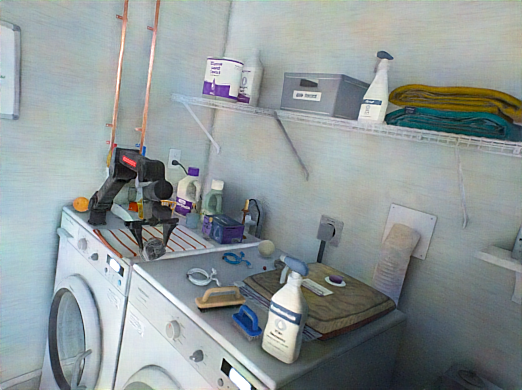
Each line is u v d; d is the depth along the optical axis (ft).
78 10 5.391
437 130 3.571
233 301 3.591
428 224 4.497
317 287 4.052
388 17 4.887
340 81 4.303
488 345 4.121
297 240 5.928
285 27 6.112
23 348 6.147
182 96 6.388
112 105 6.023
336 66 5.427
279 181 6.198
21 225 5.612
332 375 3.328
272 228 6.312
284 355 2.957
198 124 7.211
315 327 3.353
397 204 4.784
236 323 3.337
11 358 6.078
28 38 5.101
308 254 5.775
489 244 4.092
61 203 5.898
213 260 4.719
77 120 5.734
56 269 6.007
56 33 5.284
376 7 5.005
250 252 5.252
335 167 5.428
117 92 5.898
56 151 5.653
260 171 6.515
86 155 5.955
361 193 5.135
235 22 6.971
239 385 2.964
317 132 5.654
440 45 4.443
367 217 5.074
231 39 7.052
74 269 5.483
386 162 4.886
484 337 4.143
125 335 4.359
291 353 2.941
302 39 5.866
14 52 5.021
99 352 4.737
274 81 6.281
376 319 3.917
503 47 4.028
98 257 4.876
